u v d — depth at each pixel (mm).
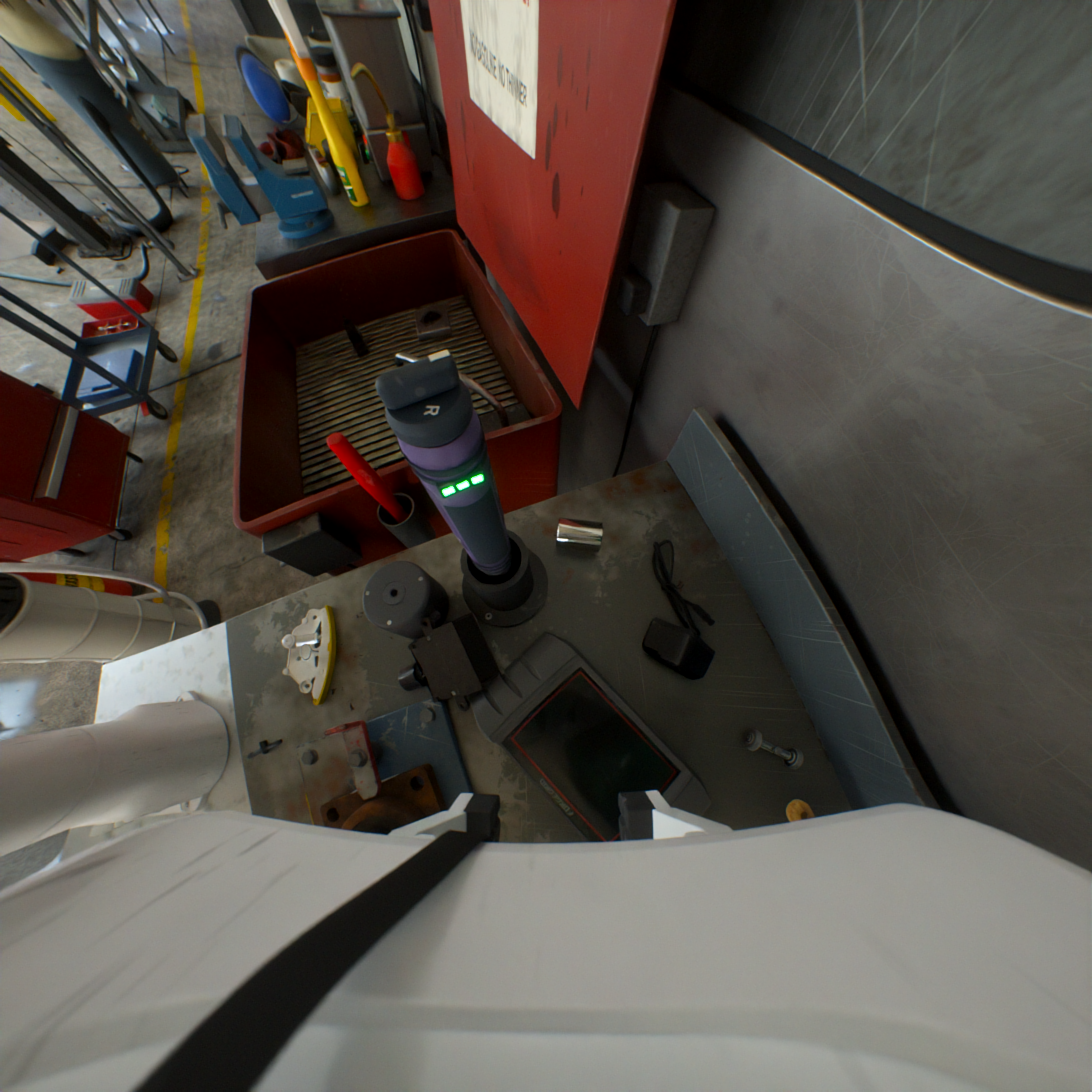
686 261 262
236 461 437
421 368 98
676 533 375
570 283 346
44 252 2169
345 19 539
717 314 278
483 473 134
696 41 195
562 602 349
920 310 146
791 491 283
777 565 293
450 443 116
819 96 153
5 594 679
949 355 142
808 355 216
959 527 163
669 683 322
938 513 171
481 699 285
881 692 248
